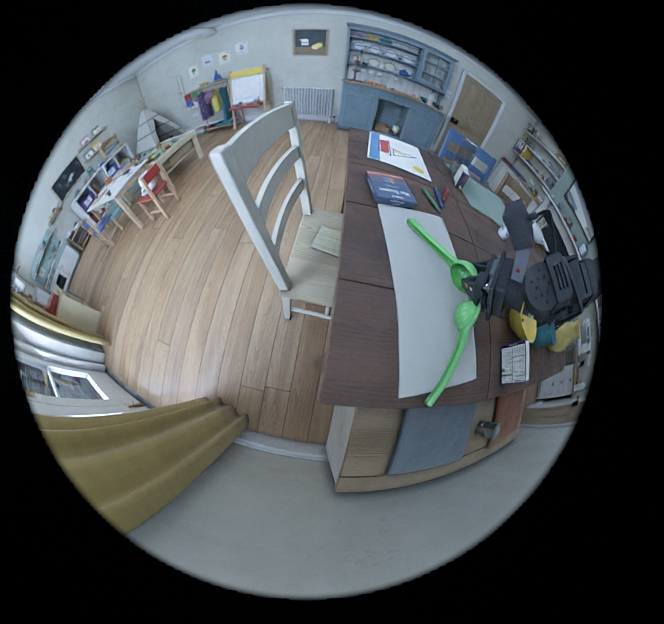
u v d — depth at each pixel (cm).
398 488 37.2
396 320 25.1
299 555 10.1
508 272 14.9
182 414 48.5
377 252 28.8
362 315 25.3
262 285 107.9
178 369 89.9
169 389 85.3
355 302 25.9
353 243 29.3
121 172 92.3
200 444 41.0
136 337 94.4
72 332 47.5
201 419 52.7
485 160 45.0
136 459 16.4
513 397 39.3
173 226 125.9
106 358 86.1
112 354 88.0
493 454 33.0
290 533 18.1
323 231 65.6
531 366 20.5
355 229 30.3
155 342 94.4
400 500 29.5
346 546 12.9
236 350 95.4
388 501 30.5
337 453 53.2
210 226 123.9
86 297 103.1
